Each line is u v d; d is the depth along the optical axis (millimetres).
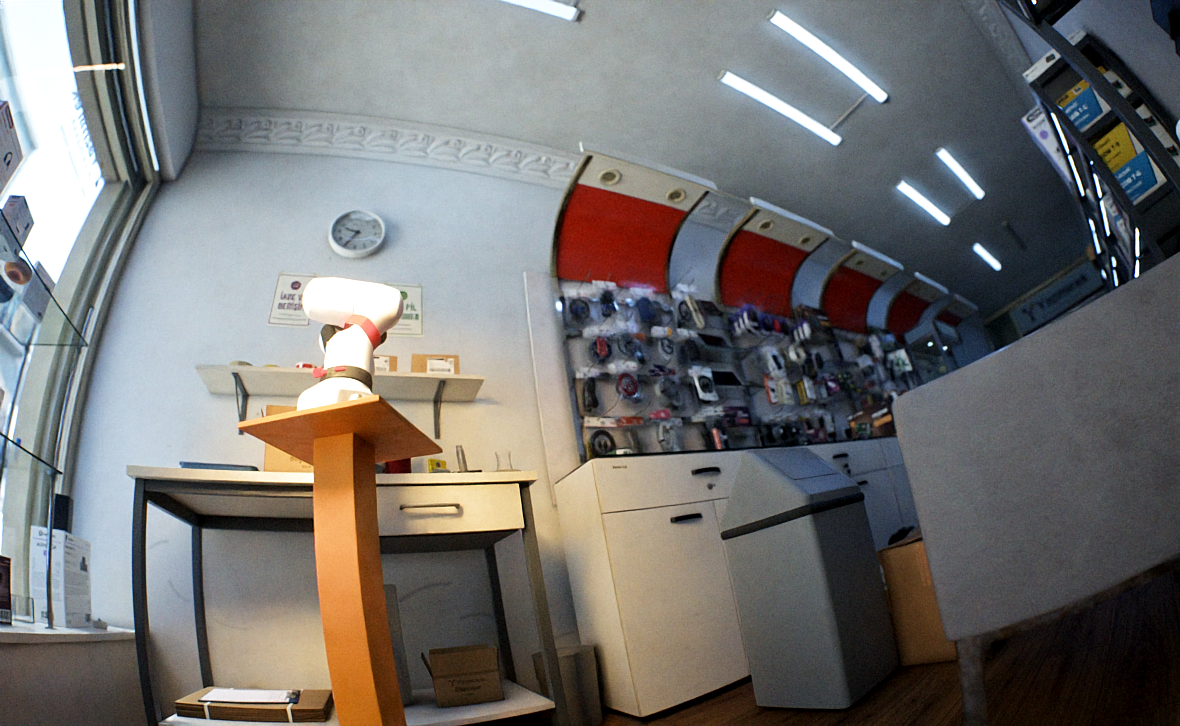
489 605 1729
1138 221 883
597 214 2599
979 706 507
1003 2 695
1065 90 1133
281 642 1268
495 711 1093
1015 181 3506
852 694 1045
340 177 2177
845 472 2411
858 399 3483
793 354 3106
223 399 1495
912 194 3644
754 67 2404
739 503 1455
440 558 1719
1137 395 418
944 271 5131
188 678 999
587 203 2525
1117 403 443
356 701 650
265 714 831
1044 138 1813
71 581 683
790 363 3133
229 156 1856
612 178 2394
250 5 1305
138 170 1443
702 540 1784
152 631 990
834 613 1134
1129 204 903
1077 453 482
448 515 1245
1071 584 449
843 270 3645
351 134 2227
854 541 1301
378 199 2244
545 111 2525
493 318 2299
